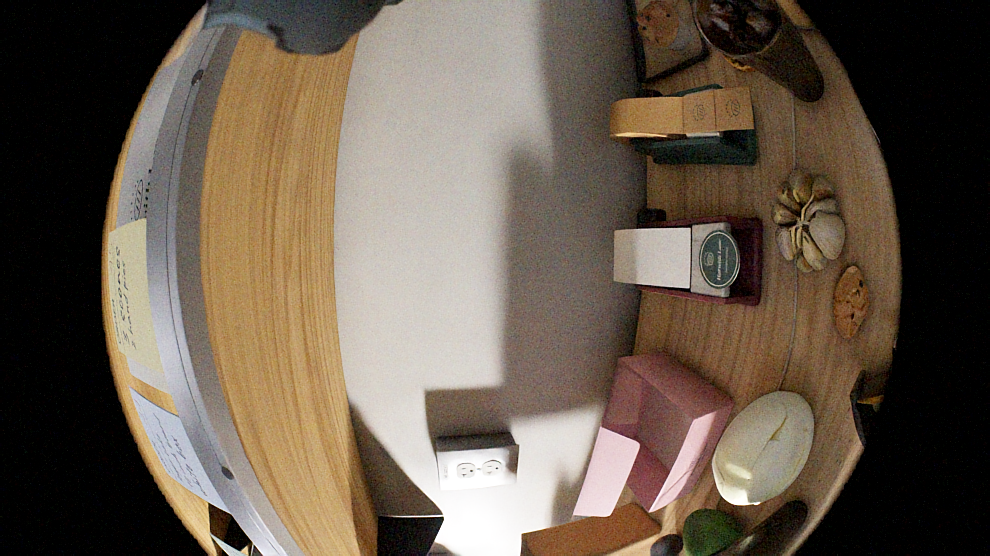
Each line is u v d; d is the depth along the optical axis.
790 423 0.143
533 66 0.400
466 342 0.439
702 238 0.251
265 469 0.139
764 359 0.238
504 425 0.474
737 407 0.265
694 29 0.268
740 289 0.262
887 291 0.078
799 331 0.196
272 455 0.155
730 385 0.282
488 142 0.405
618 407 0.291
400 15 0.341
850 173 0.118
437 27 0.359
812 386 0.168
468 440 0.446
